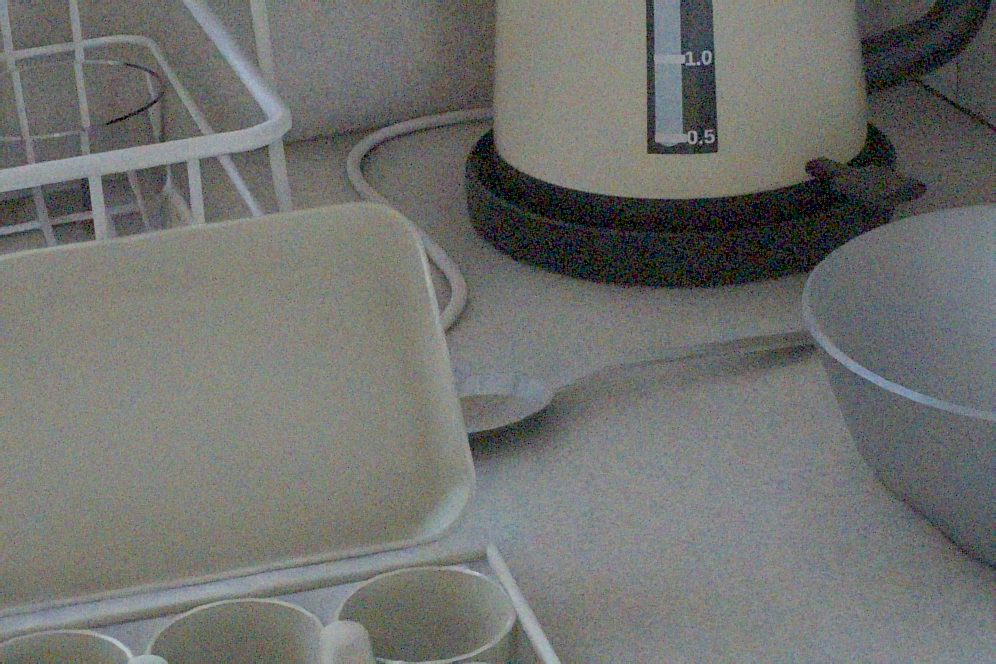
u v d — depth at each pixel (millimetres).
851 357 647
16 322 625
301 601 632
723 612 611
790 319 787
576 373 732
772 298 805
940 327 678
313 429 629
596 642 602
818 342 601
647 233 811
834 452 692
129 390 626
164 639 564
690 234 808
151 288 630
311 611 627
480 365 769
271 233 620
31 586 603
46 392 622
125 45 952
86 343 629
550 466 697
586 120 816
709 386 742
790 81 806
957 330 680
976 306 681
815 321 609
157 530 613
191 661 574
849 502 662
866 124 859
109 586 603
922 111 984
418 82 1000
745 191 814
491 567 643
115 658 561
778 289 812
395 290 636
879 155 880
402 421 631
